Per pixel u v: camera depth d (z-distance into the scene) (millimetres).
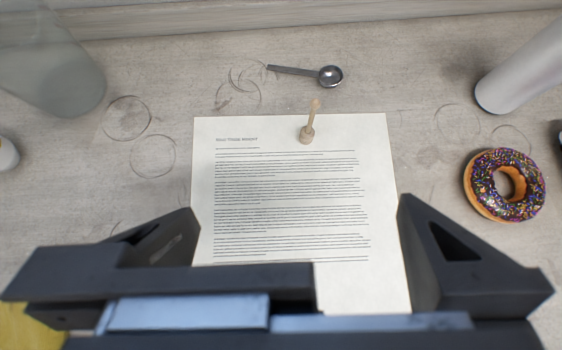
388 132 420
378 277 367
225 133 411
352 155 408
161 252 103
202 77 434
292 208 386
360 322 68
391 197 394
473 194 376
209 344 61
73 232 371
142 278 76
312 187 394
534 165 381
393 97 435
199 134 409
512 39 469
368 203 391
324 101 429
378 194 395
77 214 376
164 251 105
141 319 70
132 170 394
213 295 72
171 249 110
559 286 371
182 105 421
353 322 68
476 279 89
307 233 378
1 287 351
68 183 387
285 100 428
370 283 365
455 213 392
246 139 409
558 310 364
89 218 376
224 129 412
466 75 448
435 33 467
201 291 71
